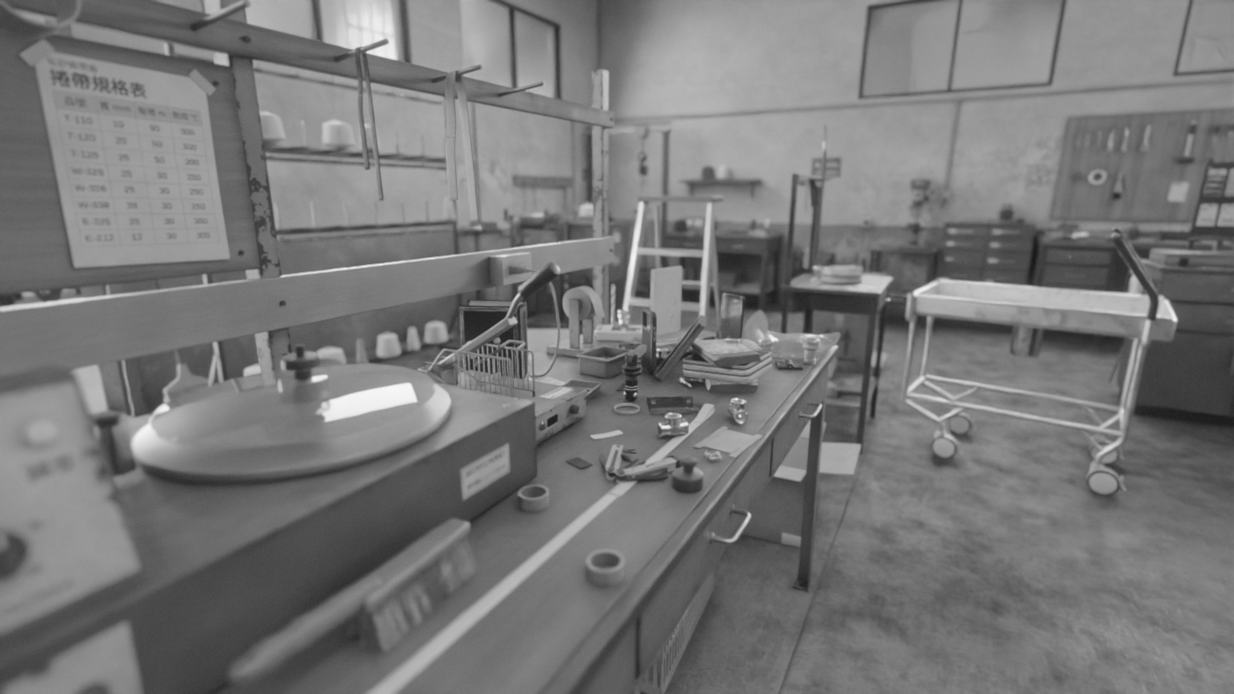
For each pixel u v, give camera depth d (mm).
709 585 1935
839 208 6516
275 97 4052
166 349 932
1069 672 1665
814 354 1623
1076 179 5483
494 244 6139
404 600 642
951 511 2490
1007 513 2478
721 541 953
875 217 6372
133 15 851
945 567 2119
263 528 587
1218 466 2923
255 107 1026
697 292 7465
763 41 6524
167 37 889
